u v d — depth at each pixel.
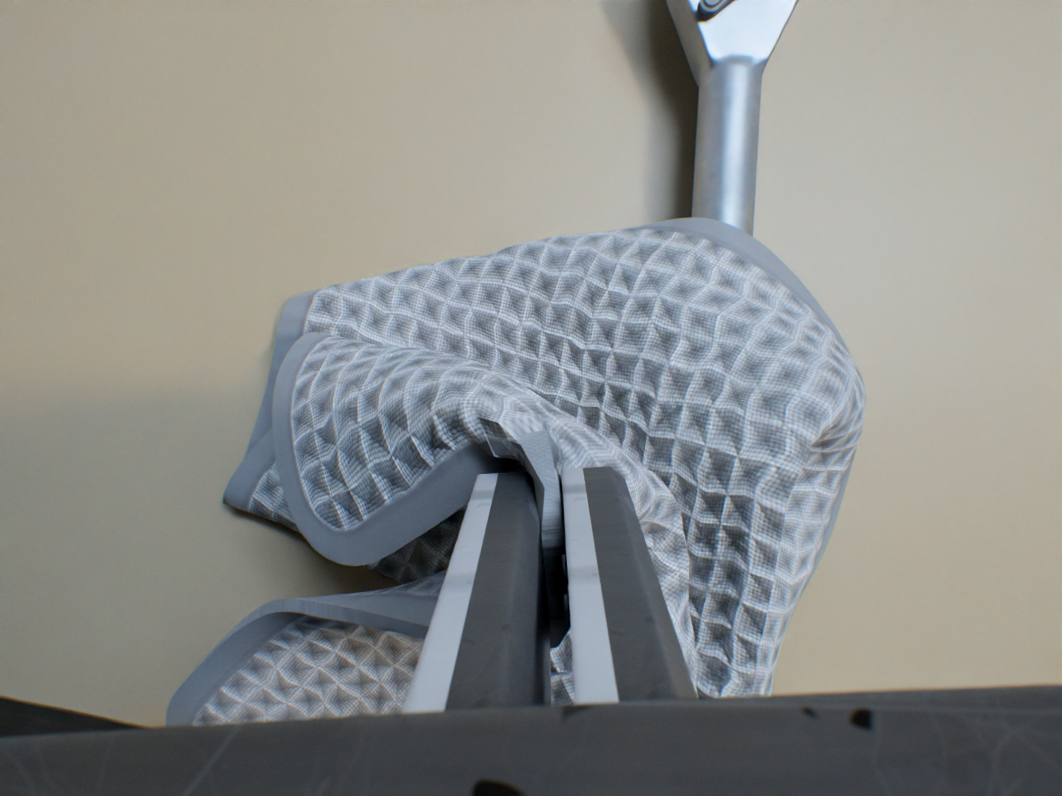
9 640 0.188
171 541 0.189
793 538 0.162
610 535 0.071
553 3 0.199
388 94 0.198
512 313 0.177
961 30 0.197
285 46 0.199
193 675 0.176
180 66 0.199
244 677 0.176
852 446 0.161
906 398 0.189
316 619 0.162
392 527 0.117
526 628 0.057
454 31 0.199
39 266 0.195
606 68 0.197
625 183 0.195
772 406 0.135
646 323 0.156
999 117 0.194
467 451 0.101
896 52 0.196
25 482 0.191
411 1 0.200
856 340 0.190
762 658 0.158
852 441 0.157
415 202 0.195
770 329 0.145
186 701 0.178
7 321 0.194
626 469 0.118
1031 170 0.193
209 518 0.189
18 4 0.201
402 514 0.115
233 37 0.200
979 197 0.193
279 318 0.193
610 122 0.196
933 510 0.186
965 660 0.183
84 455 0.191
